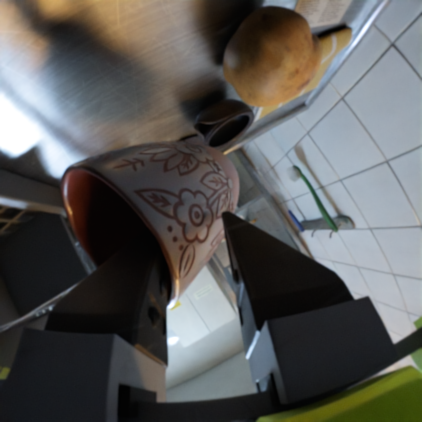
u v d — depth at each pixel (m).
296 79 0.129
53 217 0.188
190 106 0.207
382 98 0.263
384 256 0.448
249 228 0.078
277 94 0.141
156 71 0.140
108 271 0.059
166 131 0.226
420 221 0.302
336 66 0.286
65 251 0.183
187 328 1.837
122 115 0.162
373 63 0.241
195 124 0.197
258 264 0.057
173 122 0.217
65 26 0.073
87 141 0.164
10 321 0.152
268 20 0.105
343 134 0.387
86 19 0.077
